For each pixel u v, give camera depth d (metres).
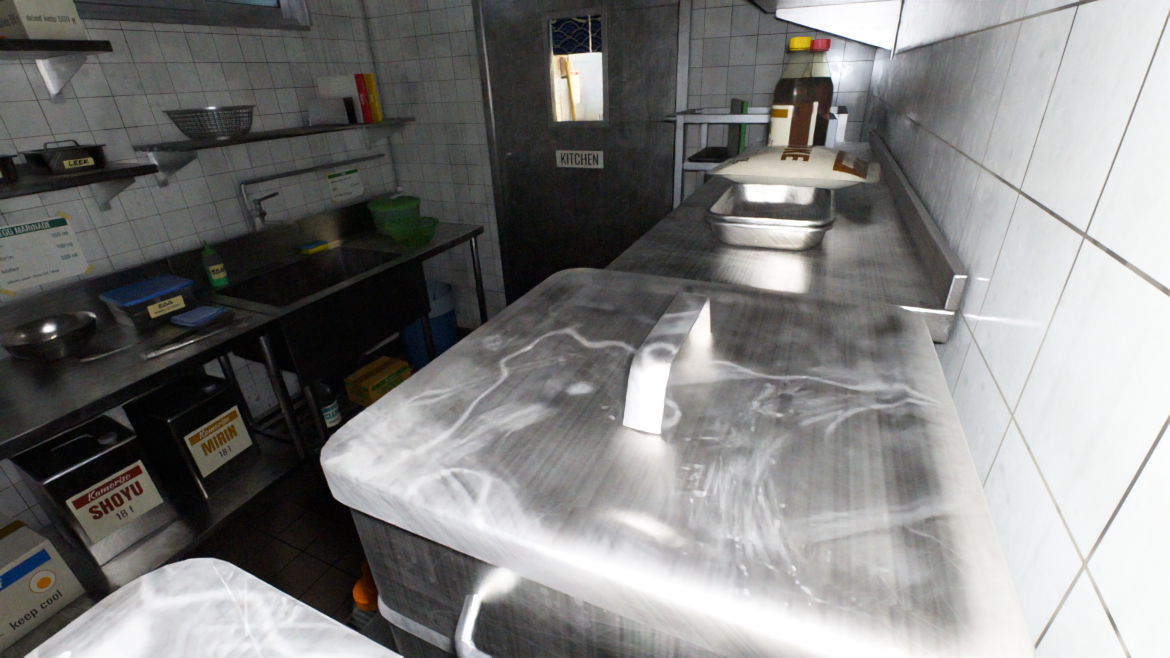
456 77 2.409
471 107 2.443
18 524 1.345
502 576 0.180
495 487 0.181
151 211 1.789
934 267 0.430
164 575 0.151
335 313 1.881
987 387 0.306
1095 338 0.202
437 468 0.191
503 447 0.205
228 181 2.014
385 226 2.325
